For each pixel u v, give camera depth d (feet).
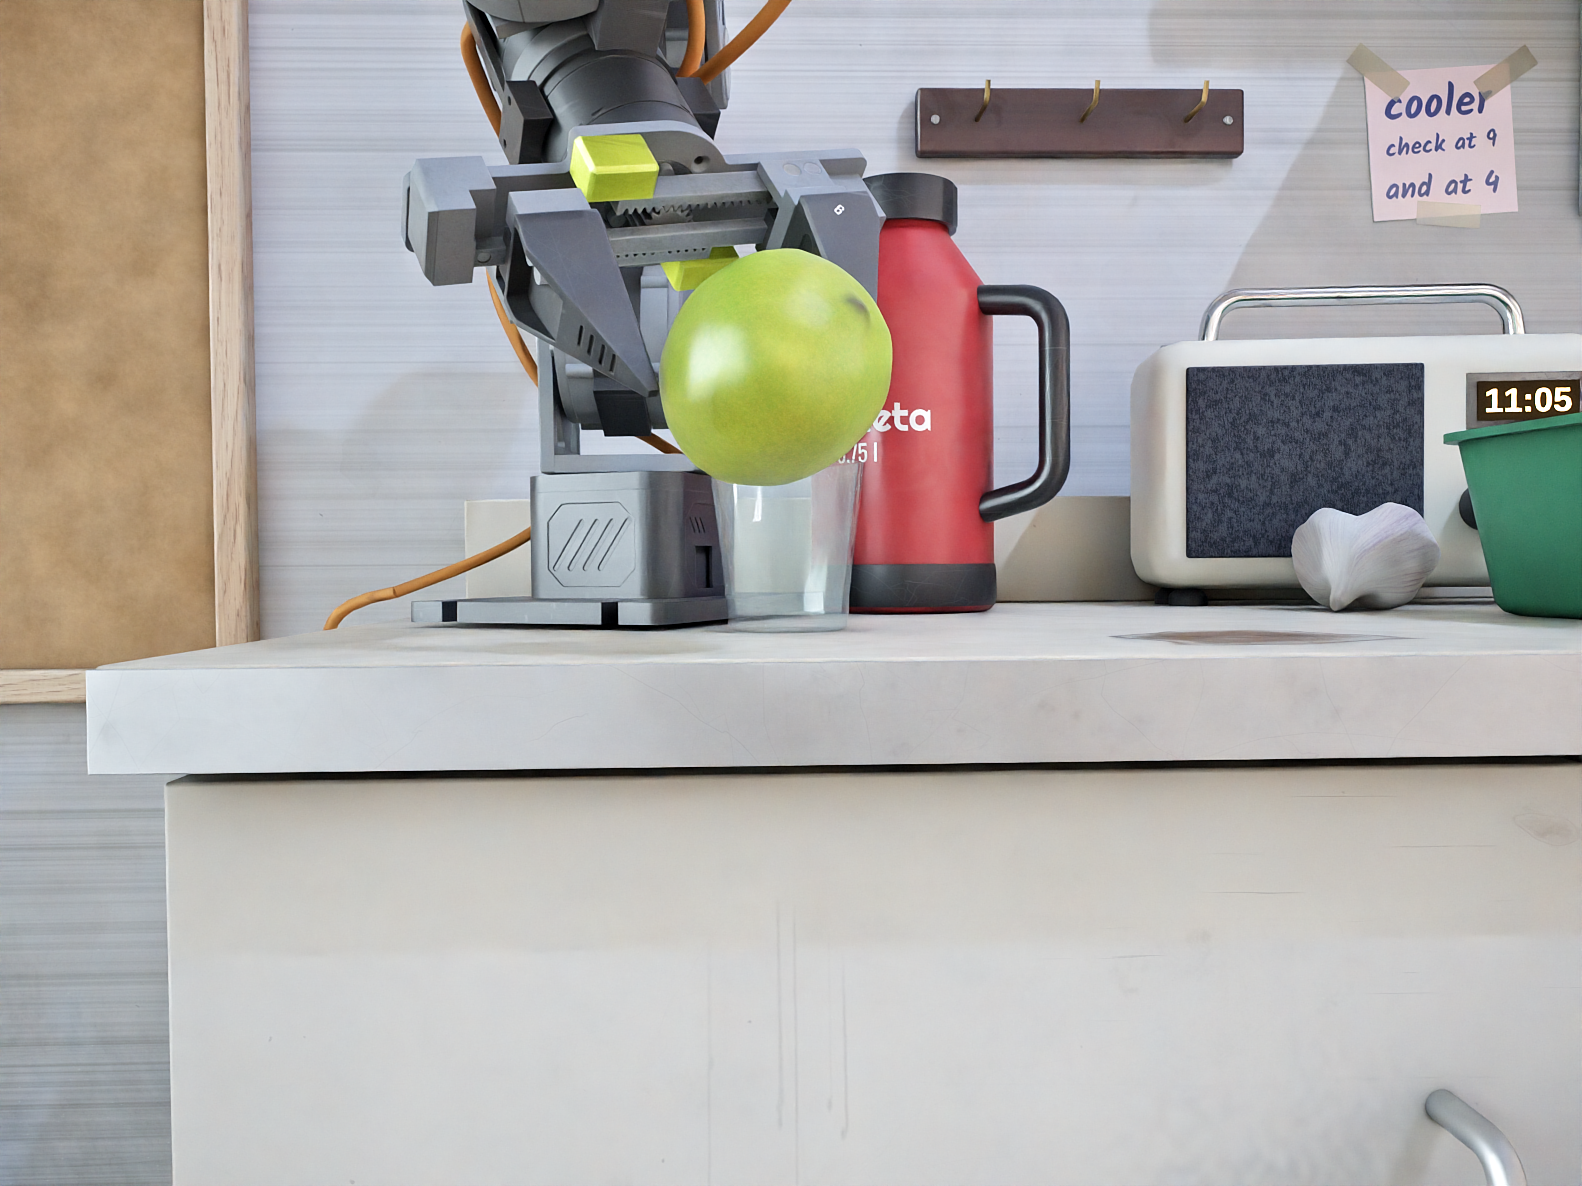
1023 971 1.240
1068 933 1.241
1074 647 1.272
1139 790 1.240
